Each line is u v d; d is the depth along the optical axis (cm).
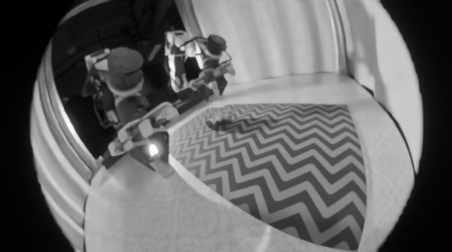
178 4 57.3
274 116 25.4
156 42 281.0
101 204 15.4
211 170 17.6
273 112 27.1
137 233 10.0
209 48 31.7
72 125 66.8
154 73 141.3
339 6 18.9
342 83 28.6
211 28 65.0
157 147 17.7
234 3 46.7
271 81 56.8
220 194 13.4
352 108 17.3
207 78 36.0
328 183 9.4
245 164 16.5
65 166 14.5
